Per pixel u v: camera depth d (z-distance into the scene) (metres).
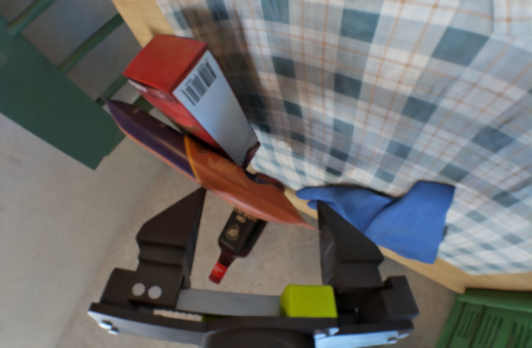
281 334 0.084
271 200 0.153
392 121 0.121
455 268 0.258
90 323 0.436
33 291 0.333
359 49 0.094
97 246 0.458
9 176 0.246
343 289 0.111
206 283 0.452
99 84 0.322
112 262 0.487
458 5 0.056
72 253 0.399
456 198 0.141
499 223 0.131
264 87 0.162
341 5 0.081
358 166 0.184
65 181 0.336
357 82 0.112
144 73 0.112
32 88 0.191
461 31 0.062
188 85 0.112
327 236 0.144
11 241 0.273
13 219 0.268
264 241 0.472
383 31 0.080
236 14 0.113
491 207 0.124
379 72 0.099
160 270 0.105
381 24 0.078
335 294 0.119
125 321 0.087
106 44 0.300
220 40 0.139
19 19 0.149
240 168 0.160
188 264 0.122
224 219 0.498
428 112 0.100
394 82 0.099
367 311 0.116
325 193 0.247
